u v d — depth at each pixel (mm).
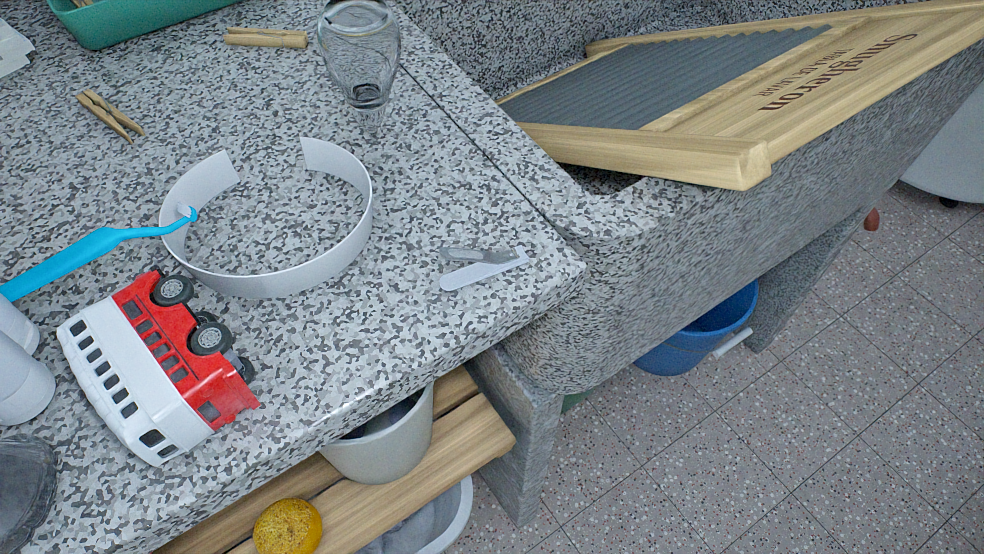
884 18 586
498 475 1089
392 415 792
